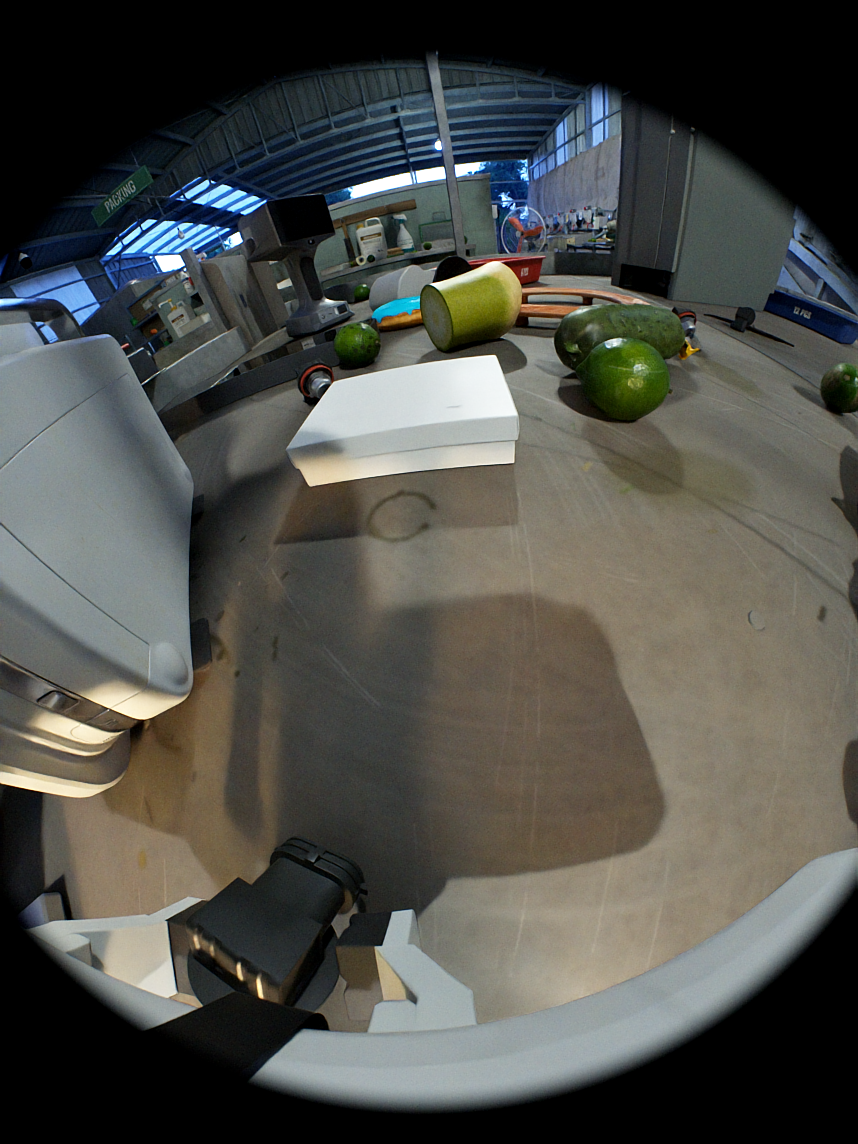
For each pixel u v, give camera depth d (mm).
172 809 73
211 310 486
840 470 97
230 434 241
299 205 303
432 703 83
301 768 77
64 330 77
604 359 120
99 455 74
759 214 210
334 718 85
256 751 82
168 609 93
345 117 2448
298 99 1984
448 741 76
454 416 120
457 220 593
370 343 244
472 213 1260
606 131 2077
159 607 87
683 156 172
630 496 112
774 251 262
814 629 64
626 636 82
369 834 65
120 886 56
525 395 175
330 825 68
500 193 9153
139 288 3431
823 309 264
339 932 51
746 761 54
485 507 122
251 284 613
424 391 142
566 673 80
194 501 172
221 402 307
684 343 178
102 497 72
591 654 82
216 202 4010
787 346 229
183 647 93
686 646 76
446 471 141
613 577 94
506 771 69
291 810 71
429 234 1356
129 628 67
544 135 3508
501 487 128
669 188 233
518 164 8017
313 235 353
